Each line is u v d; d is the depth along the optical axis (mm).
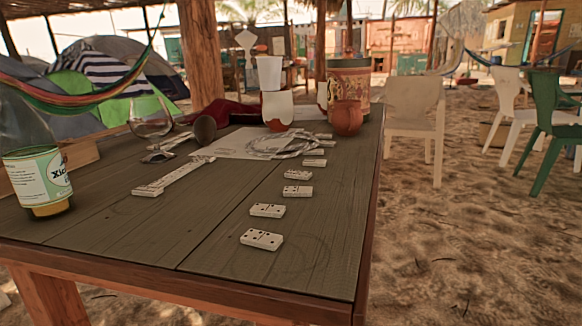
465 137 3438
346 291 286
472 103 5534
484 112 4724
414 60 11144
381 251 1548
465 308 1185
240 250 354
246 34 5432
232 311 419
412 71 11292
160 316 1209
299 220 412
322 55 5055
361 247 350
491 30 12741
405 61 11240
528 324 1104
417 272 1385
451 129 3808
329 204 453
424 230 1709
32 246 379
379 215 1884
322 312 272
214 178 570
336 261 328
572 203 1929
